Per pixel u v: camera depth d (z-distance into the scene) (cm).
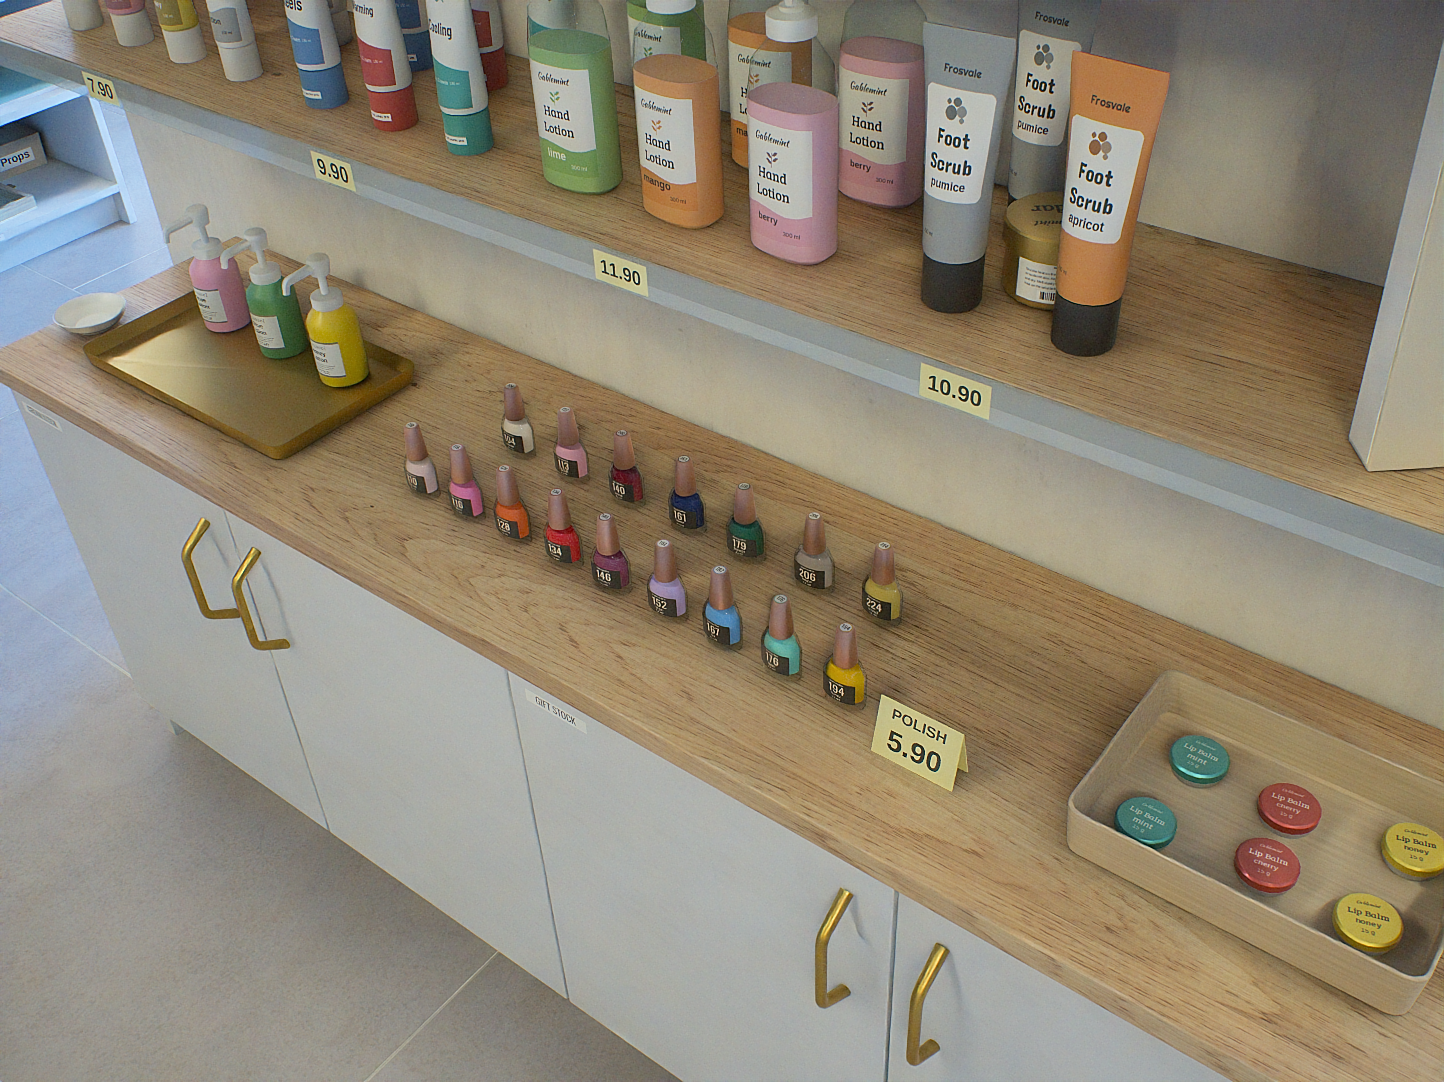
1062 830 101.1
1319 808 98.9
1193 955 92.7
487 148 115.8
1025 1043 102.7
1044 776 105.0
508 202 108.4
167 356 156.3
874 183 103.8
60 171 324.8
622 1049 157.8
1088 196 82.4
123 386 152.6
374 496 135.4
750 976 123.9
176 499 148.0
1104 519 118.2
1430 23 83.5
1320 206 93.3
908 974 107.6
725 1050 135.1
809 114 91.5
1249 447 80.1
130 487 154.2
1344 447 79.8
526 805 134.1
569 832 131.3
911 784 105.0
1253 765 104.5
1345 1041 87.6
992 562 124.2
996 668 114.0
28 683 207.5
